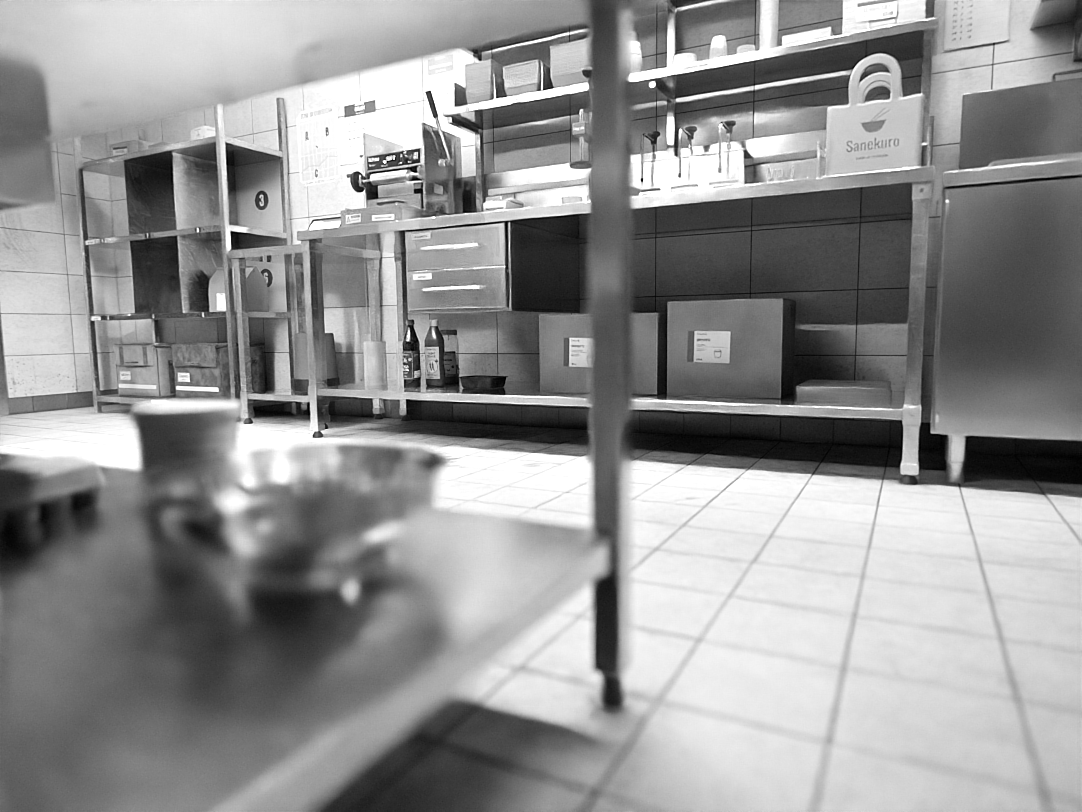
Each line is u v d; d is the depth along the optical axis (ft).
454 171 10.980
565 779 2.459
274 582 2.286
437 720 2.841
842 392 7.418
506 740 2.697
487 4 2.709
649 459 8.391
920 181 6.529
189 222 12.897
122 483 3.943
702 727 2.767
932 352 7.398
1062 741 2.642
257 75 3.424
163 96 3.708
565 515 5.929
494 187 11.102
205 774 1.332
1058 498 6.276
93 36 2.951
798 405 7.325
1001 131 7.843
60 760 1.382
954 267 6.478
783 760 2.550
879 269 8.826
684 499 6.422
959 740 2.657
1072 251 6.069
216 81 3.498
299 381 12.189
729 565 4.636
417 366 10.071
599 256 2.713
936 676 3.141
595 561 2.652
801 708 2.894
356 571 2.387
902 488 6.736
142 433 3.099
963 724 2.762
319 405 10.419
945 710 2.864
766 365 8.020
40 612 2.122
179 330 15.036
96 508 3.383
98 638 1.935
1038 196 6.139
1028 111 7.699
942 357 6.594
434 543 2.755
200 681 1.688
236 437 3.302
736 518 5.765
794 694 3.004
